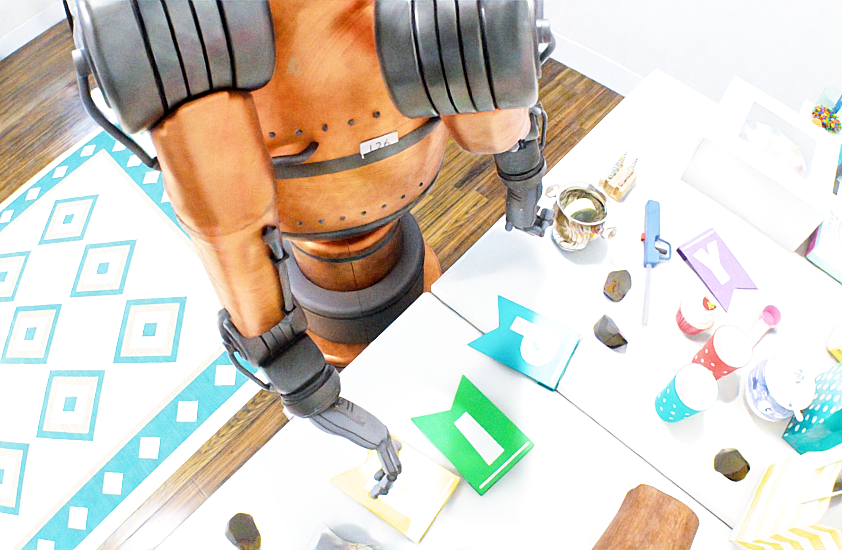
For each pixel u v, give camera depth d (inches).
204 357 60.62
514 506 25.29
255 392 58.37
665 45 74.91
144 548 48.34
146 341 61.64
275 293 15.00
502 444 26.57
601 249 33.84
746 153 32.37
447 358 29.77
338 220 24.46
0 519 48.04
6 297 65.03
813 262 33.18
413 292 39.32
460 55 10.01
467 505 25.37
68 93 91.80
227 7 7.97
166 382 58.77
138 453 53.95
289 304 15.69
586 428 27.44
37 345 60.95
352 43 16.64
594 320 31.01
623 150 39.02
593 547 21.88
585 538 24.26
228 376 59.36
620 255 33.59
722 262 32.90
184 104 8.84
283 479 26.02
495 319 31.10
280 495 25.56
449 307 32.15
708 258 32.97
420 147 22.71
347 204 23.41
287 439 27.20
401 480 25.72
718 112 34.70
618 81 86.39
